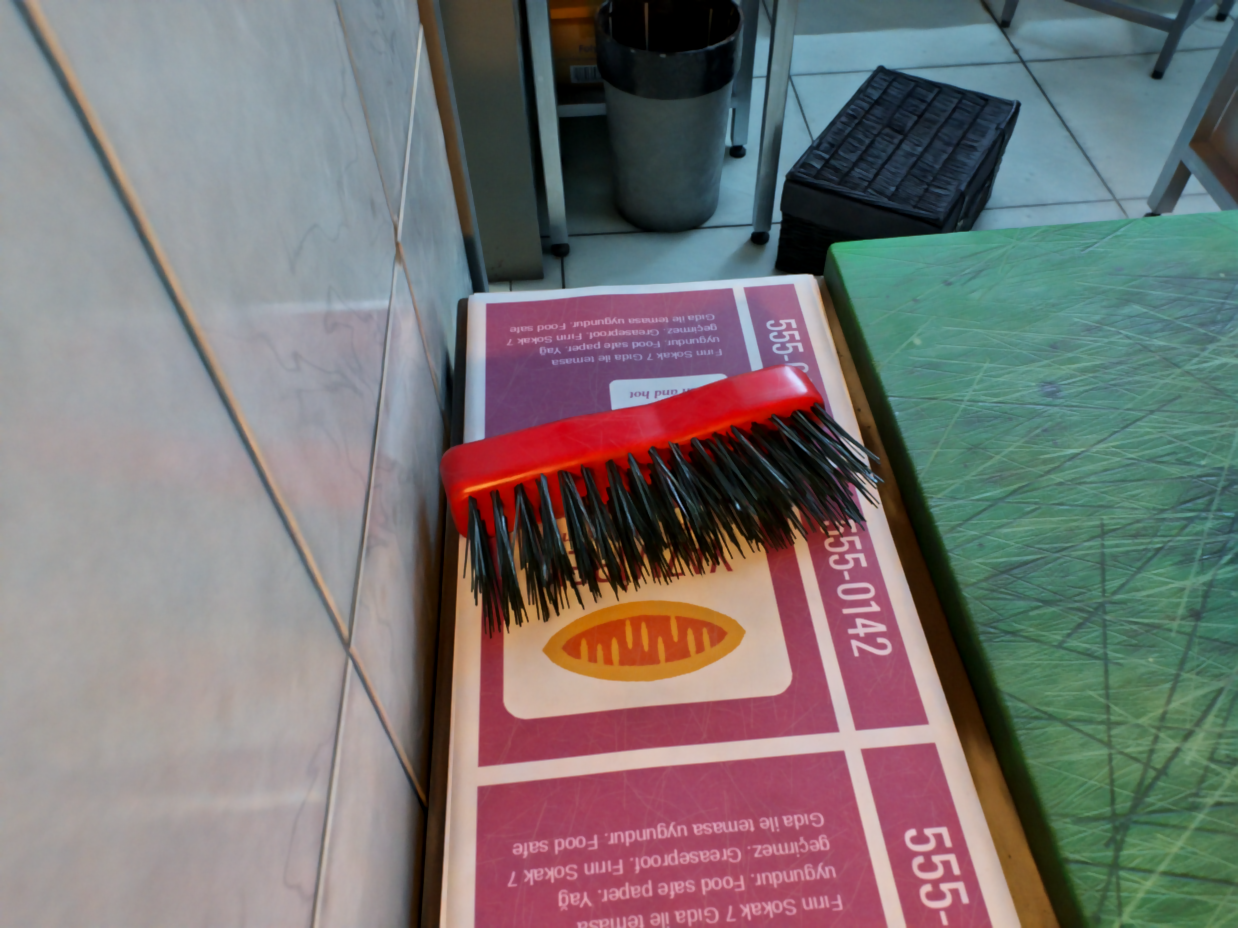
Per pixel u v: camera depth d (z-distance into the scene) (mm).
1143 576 430
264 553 237
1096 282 558
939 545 442
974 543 441
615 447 447
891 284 558
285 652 247
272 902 227
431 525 471
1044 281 559
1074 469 469
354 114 374
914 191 1795
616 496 442
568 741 398
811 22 2653
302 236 291
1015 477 466
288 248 276
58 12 163
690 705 408
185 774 186
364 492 342
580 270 1984
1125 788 369
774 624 433
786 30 1695
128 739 166
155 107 196
